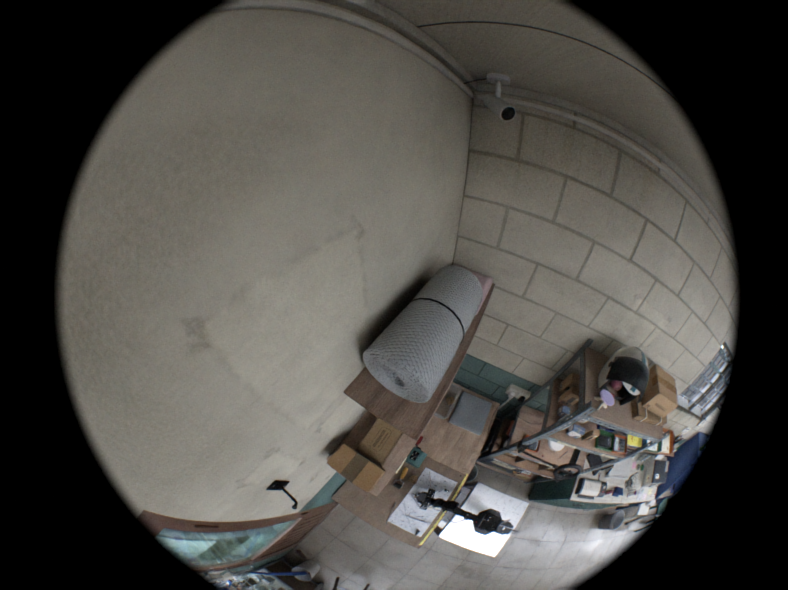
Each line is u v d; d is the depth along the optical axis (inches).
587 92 7.62
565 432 28.00
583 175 18.24
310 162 8.70
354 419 27.74
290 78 5.03
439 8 3.53
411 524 30.27
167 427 4.78
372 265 17.45
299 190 9.00
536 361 41.14
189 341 6.26
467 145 25.42
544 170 21.75
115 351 2.48
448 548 35.18
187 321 6.04
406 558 32.62
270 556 16.86
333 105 7.74
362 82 8.02
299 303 12.04
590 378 24.93
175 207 4.21
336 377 19.04
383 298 21.42
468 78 15.58
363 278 17.05
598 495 20.56
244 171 6.16
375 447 24.50
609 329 26.07
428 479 40.30
